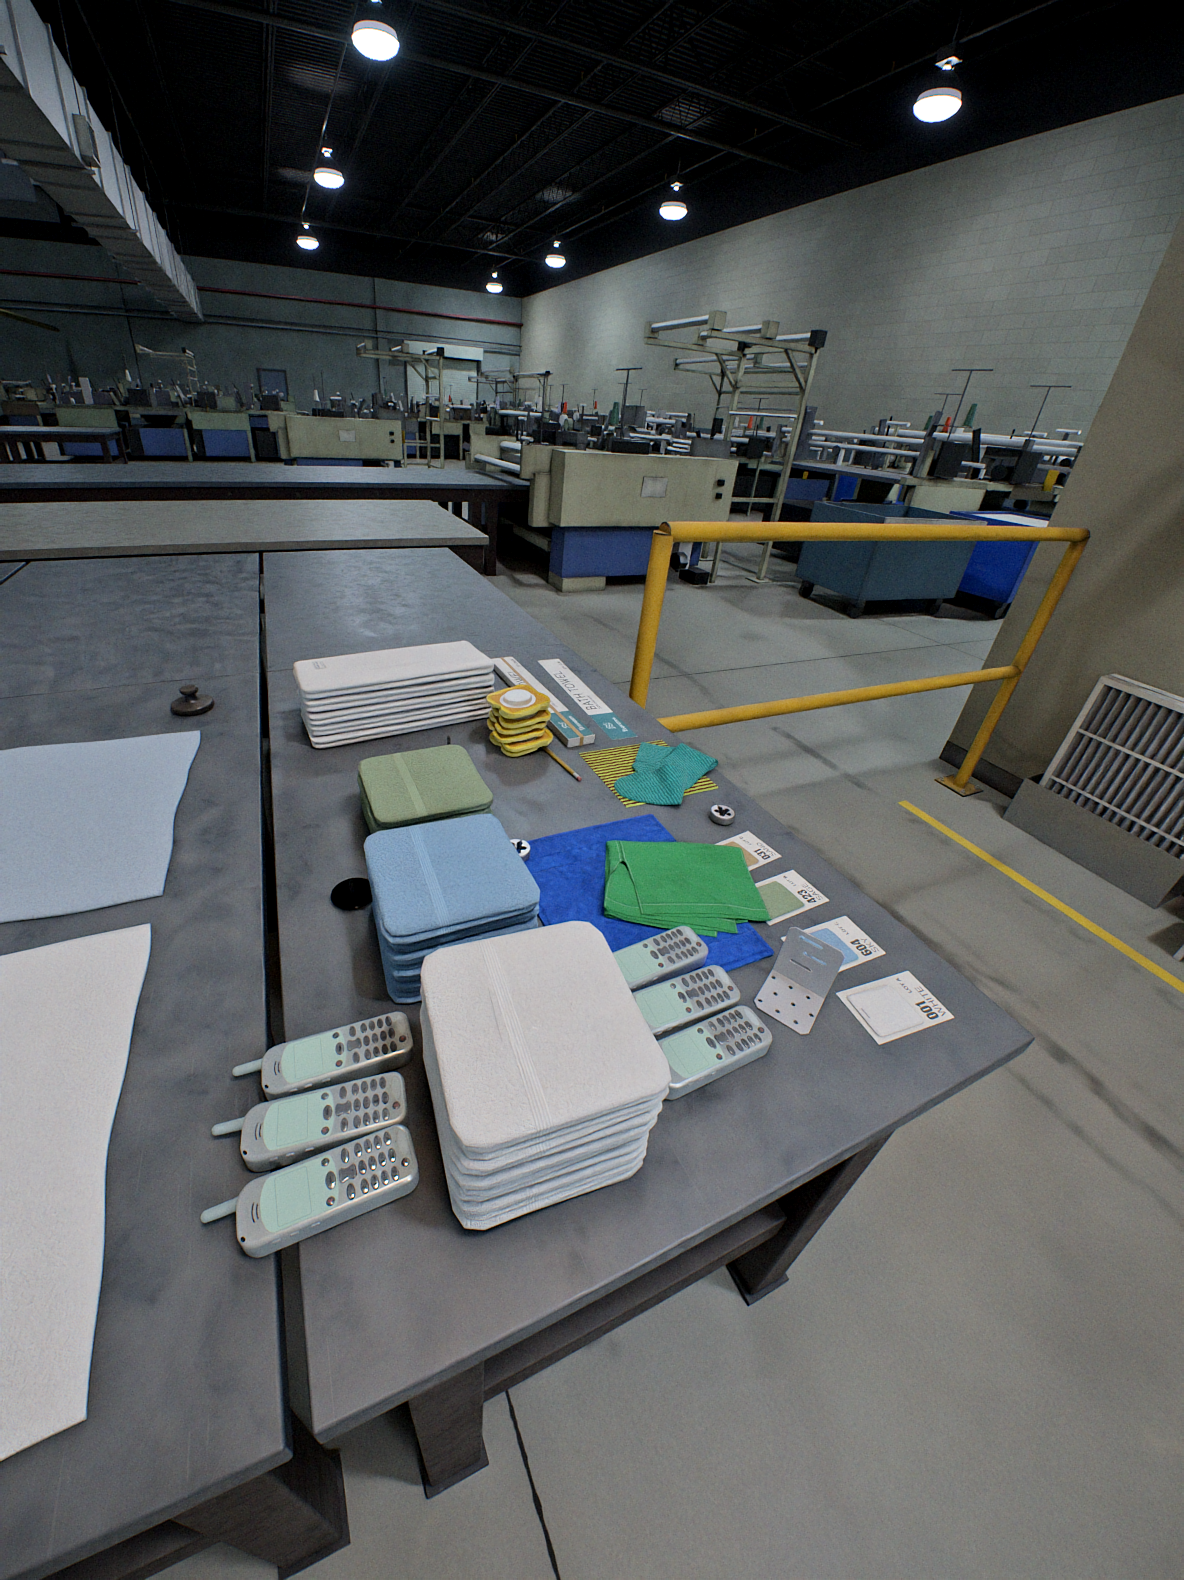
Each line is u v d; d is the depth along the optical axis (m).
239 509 3.025
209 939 0.652
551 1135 0.388
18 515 2.624
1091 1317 0.963
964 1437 0.833
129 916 0.671
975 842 2.160
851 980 0.661
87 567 1.925
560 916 0.714
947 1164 1.178
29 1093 0.490
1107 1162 1.191
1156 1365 0.907
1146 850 1.891
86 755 0.946
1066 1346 0.929
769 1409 0.856
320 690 0.964
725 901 0.742
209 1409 0.342
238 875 0.741
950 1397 0.872
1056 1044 1.434
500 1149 0.378
